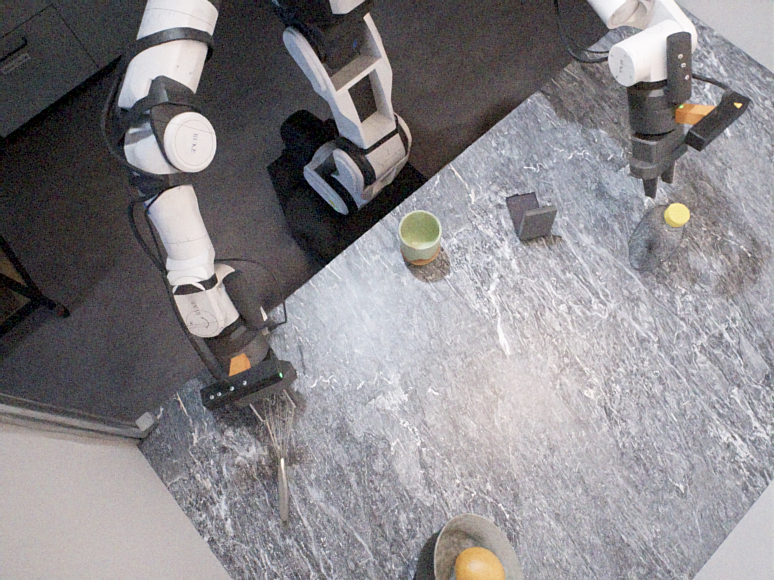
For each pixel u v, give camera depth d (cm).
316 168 175.8
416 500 100.7
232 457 103.7
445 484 101.5
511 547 94.1
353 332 111.5
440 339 110.7
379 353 110.0
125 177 214.3
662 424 104.3
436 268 115.8
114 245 204.6
